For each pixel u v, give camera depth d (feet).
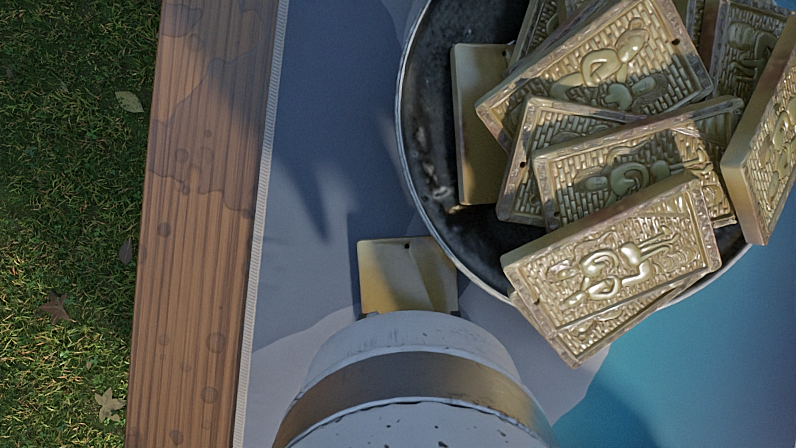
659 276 0.569
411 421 0.306
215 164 0.750
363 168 0.745
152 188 0.751
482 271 0.685
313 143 0.742
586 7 0.567
